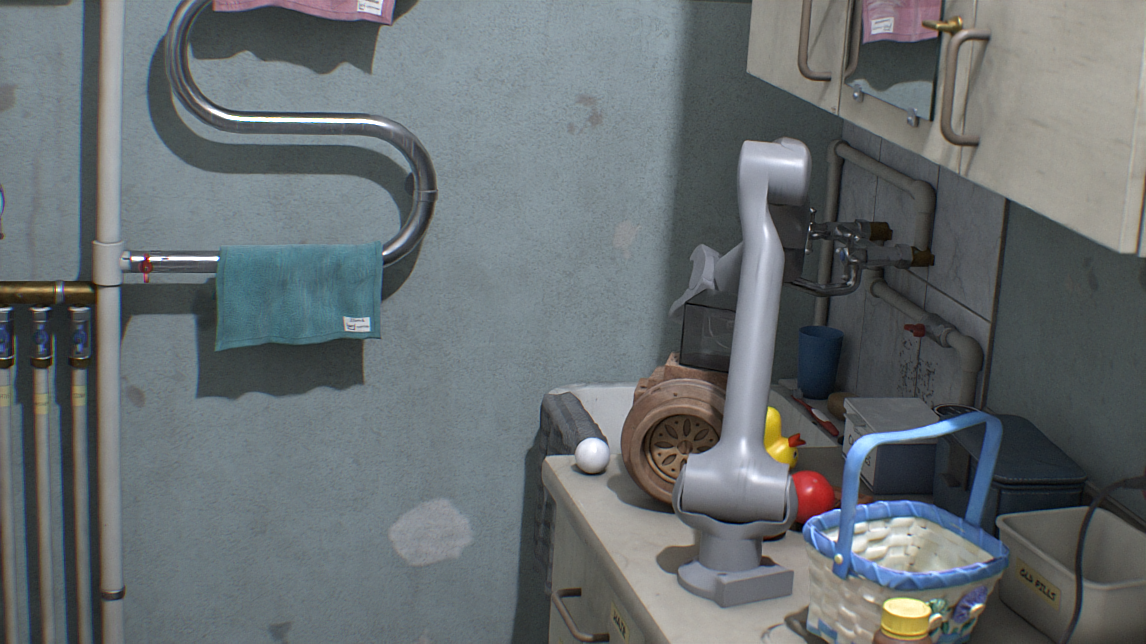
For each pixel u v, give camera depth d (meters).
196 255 2.628
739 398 1.989
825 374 2.913
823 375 2.913
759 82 2.919
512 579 2.993
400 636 2.957
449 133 2.787
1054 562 1.887
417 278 2.825
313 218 2.754
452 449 2.909
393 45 2.729
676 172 2.913
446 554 2.948
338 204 2.760
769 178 2.051
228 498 2.815
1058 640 1.899
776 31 2.199
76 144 2.618
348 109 2.731
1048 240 2.366
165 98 2.643
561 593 2.235
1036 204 1.605
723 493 1.952
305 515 2.860
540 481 2.830
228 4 2.543
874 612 1.781
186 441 2.773
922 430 1.822
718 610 1.933
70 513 2.743
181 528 2.803
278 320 2.678
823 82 2.062
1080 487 2.078
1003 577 1.992
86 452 2.669
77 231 2.648
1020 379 2.435
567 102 2.832
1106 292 2.230
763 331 2.010
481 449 2.923
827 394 2.927
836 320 3.002
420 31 2.736
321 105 2.717
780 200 2.067
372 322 2.721
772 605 1.956
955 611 1.821
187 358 2.744
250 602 2.866
